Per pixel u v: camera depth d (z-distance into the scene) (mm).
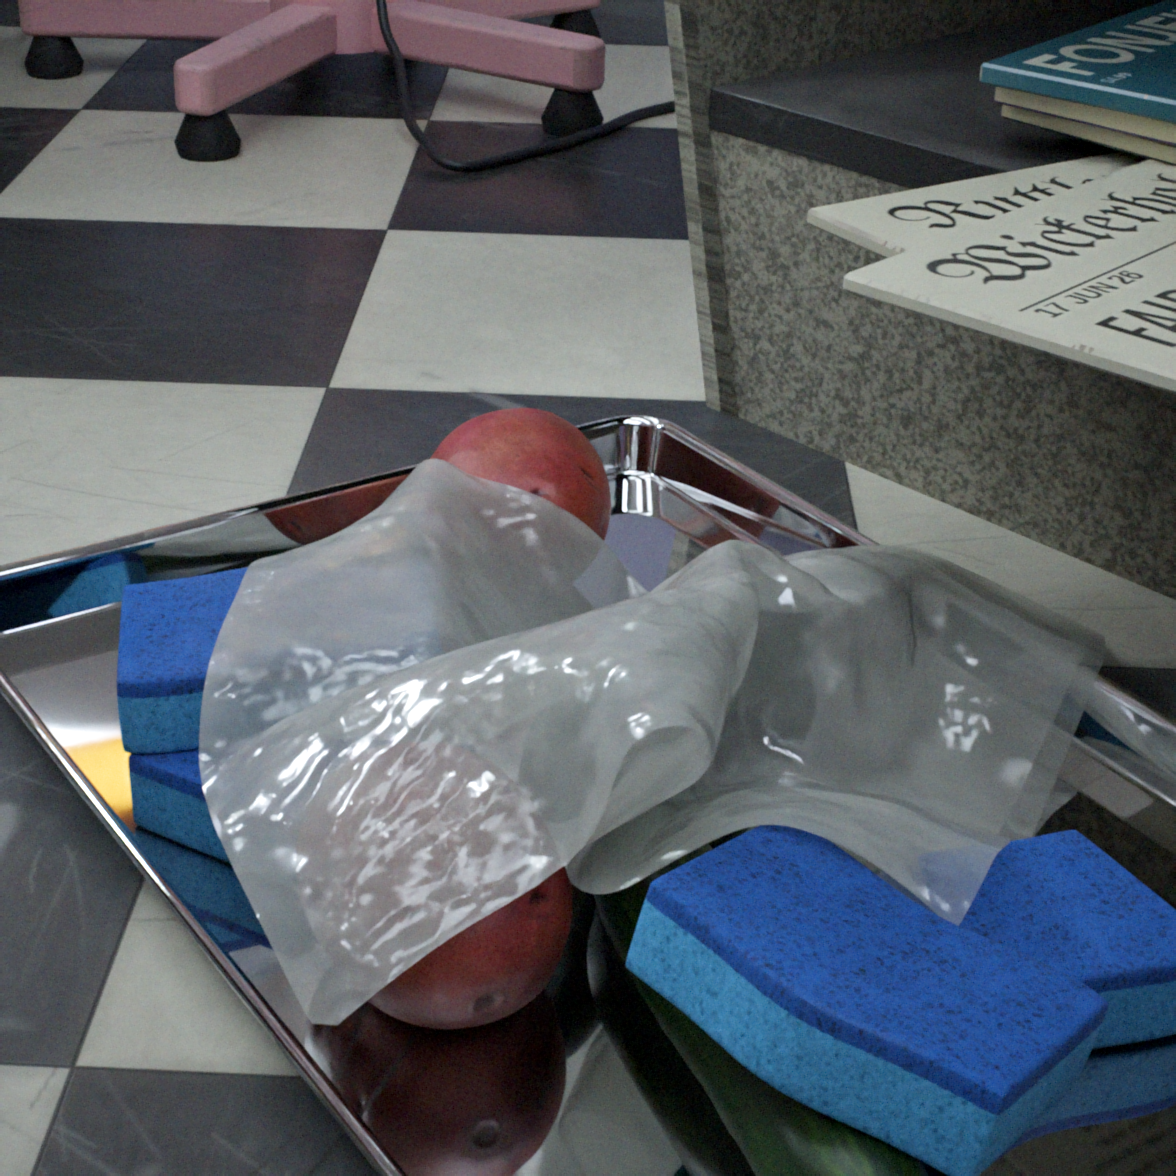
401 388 959
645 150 1323
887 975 483
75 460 880
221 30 1432
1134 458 781
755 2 884
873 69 910
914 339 841
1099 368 578
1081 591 796
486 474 738
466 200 1219
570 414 937
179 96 1260
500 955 527
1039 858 589
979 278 628
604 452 872
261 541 792
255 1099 532
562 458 750
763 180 871
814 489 872
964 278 628
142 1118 525
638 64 1527
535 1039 555
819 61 921
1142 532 791
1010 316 599
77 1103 529
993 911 566
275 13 1372
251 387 956
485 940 525
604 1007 568
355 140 1327
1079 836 599
